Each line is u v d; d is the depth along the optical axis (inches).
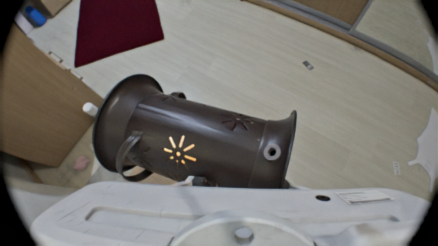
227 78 57.58
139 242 2.59
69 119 46.29
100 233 2.71
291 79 56.39
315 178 45.49
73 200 3.70
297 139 49.43
